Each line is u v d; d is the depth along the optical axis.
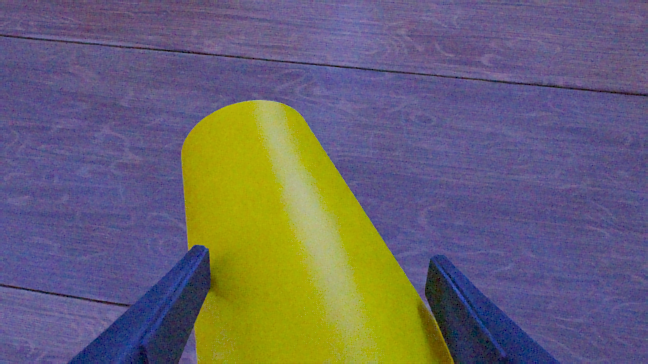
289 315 0.090
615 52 0.270
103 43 0.300
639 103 0.262
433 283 0.100
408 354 0.087
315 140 0.148
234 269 0.103
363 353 0.085
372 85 0.277
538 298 0.241
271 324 0.090
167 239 0.264
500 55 0.276
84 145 0.283
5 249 0.270
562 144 0.259
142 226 0.267
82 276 0.263
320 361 0.083
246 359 0.089
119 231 0.267
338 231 0.109
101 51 0.298
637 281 0.239
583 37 0.274
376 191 0.261
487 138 0.264
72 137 0.285
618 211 0.248
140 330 0.066
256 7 0.297
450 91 0.272
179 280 0.084
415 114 0.271
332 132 0.272
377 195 0.261
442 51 0.279
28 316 0.259
